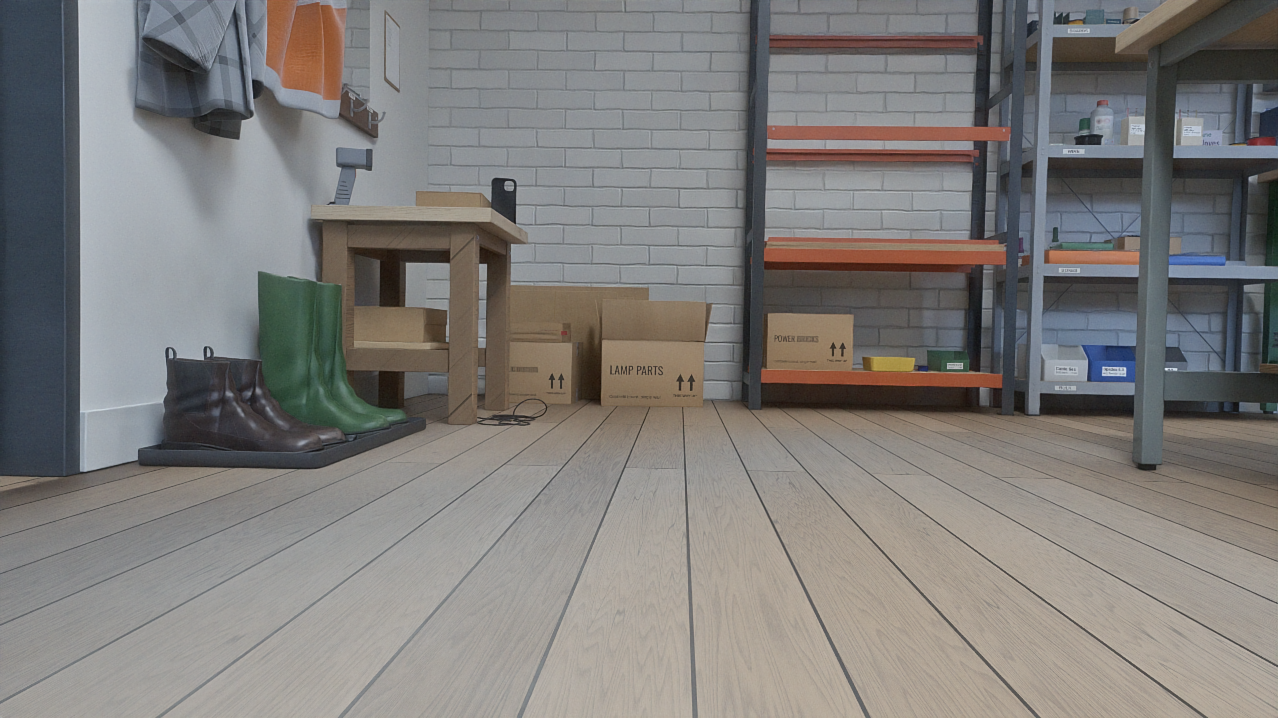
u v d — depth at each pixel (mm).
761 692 661
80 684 659
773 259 3212
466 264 2492
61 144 1525
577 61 3632
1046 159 3167
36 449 1540
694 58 3615
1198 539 1220
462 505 1346
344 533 1149
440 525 1205
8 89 1526
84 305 1587
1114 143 3568
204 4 1734
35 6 1521
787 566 1024
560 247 3653
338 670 690
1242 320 3515
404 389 3370
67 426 1544
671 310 3238
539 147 3646
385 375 2988
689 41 3614
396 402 2989
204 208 1970
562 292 3637
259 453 1665
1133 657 756
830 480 1649
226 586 908
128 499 1354
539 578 954
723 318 3638
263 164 2240
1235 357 3551
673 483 1580
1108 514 1382
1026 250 3590
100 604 846
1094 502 1483
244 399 1831
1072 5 3560
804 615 845
